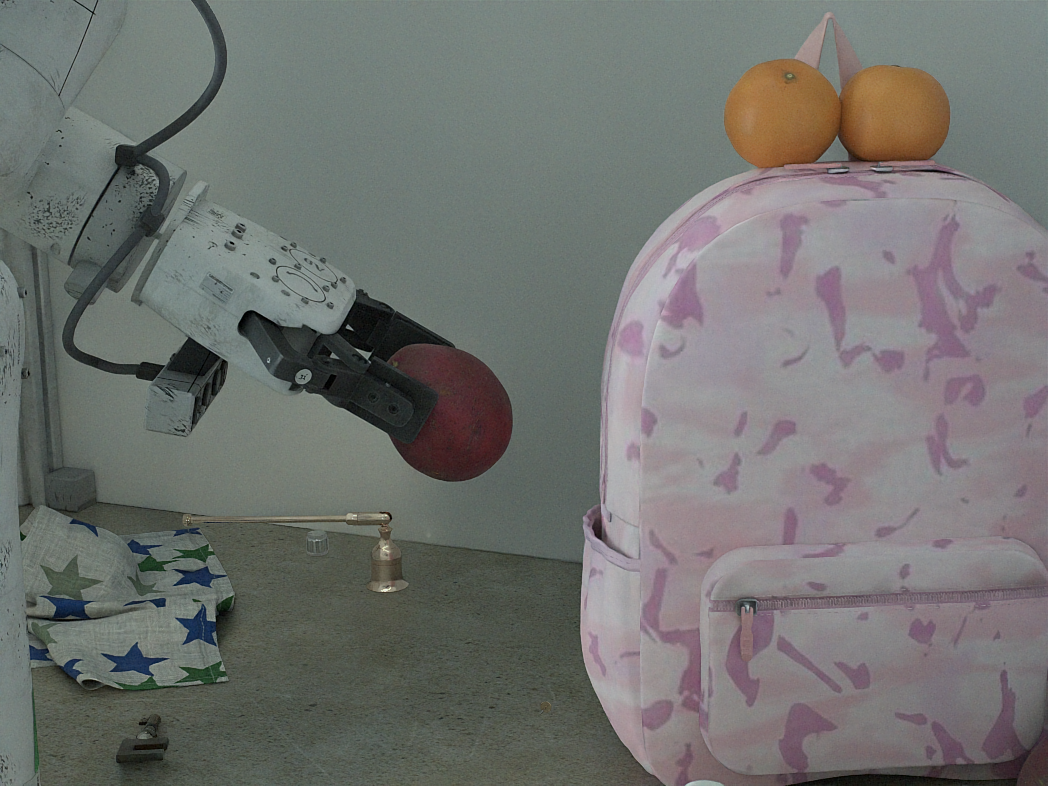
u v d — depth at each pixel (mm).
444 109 1415
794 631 1045
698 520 1054
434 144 1425
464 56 1400
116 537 1422
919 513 1060
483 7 1386
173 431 1094
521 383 1443
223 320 1068
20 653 932
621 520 1075
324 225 1474
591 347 1415
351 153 1452
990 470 1058
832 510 1055
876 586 1043
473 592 1405
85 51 1025
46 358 1586
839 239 1026
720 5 1321
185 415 1090
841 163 1084
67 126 1076
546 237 1408
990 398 1049
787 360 1035
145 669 1277
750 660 1048
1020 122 1265
